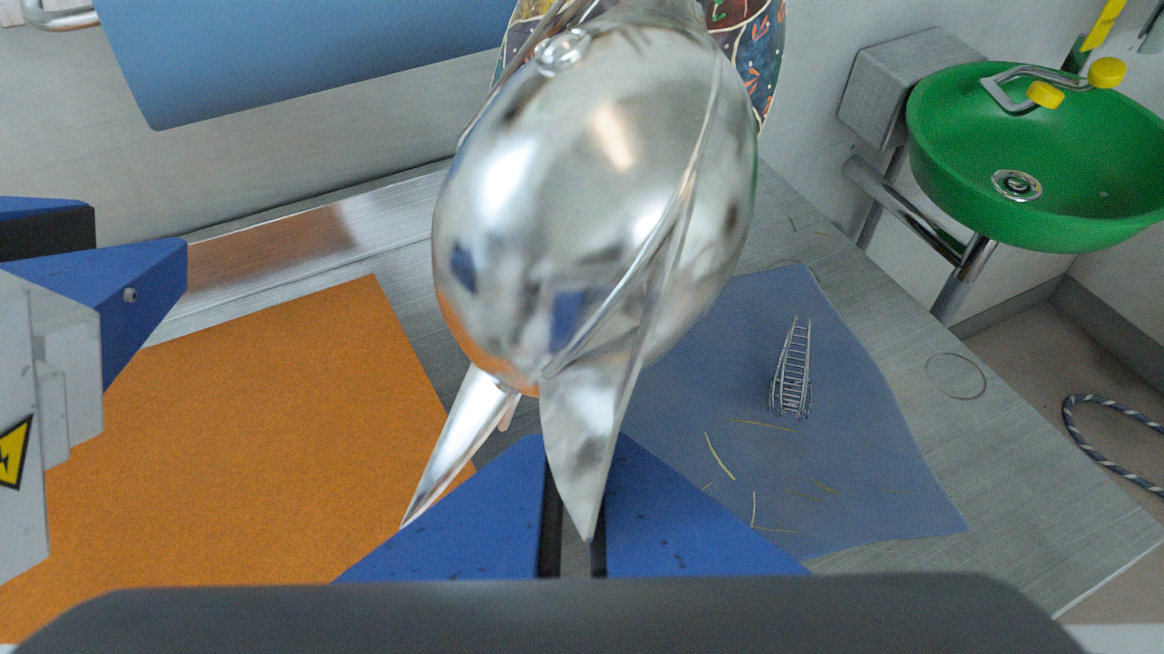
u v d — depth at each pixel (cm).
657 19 13.6
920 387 71.2
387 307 74.6
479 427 15.0
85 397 13.4
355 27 48.8
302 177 72.2
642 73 12.3
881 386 71.0
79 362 13.0
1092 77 83.8
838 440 67.1
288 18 46.7
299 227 72.8
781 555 9.2
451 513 10.3
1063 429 178.5
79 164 61.7
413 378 69.3
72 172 61.9
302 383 68.5
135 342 15.8
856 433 67.6
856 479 64.7
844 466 65.4
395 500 61.5
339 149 72.0
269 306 74.7
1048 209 89.8
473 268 12.8
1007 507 63.6
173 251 17.2
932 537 61.6
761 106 26.1
